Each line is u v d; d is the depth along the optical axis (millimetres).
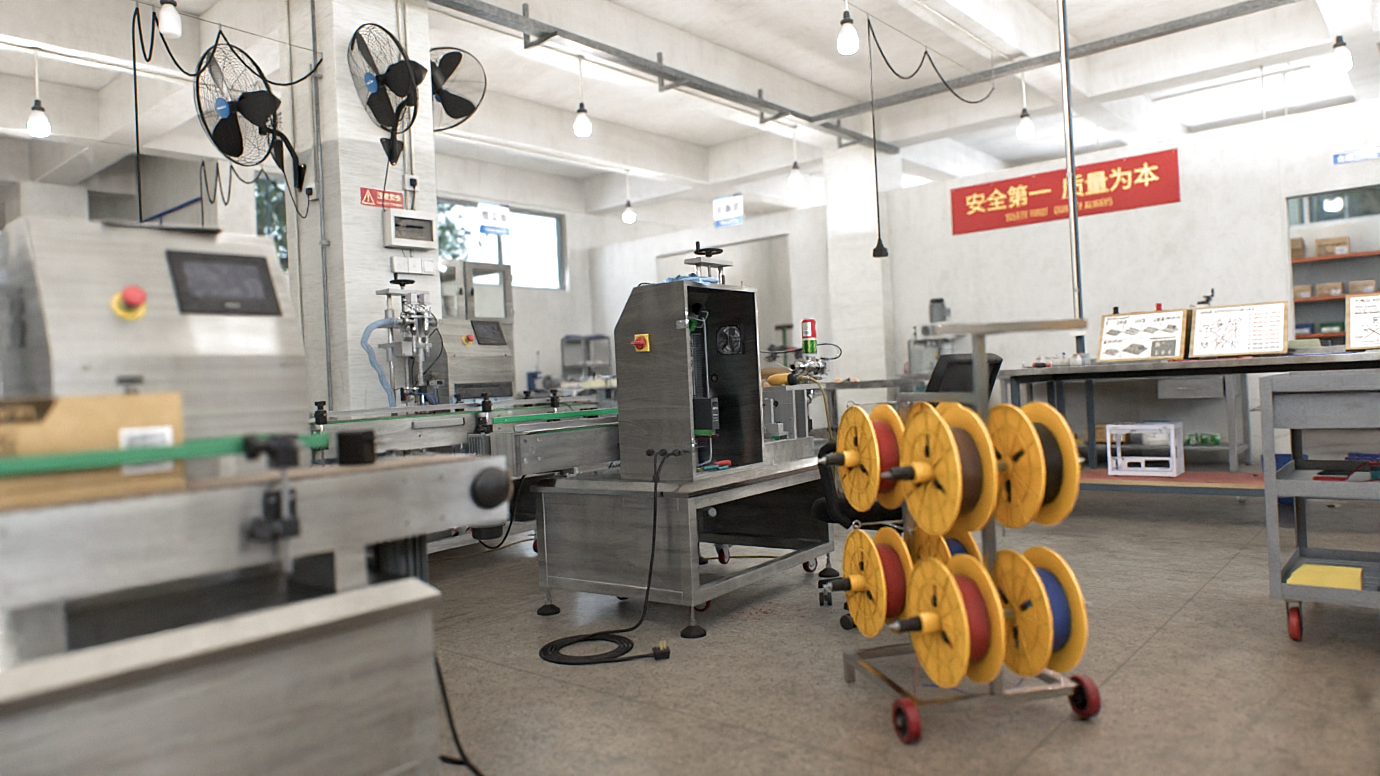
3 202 9697
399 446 4204
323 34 4828
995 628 2037
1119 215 7754
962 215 8661
